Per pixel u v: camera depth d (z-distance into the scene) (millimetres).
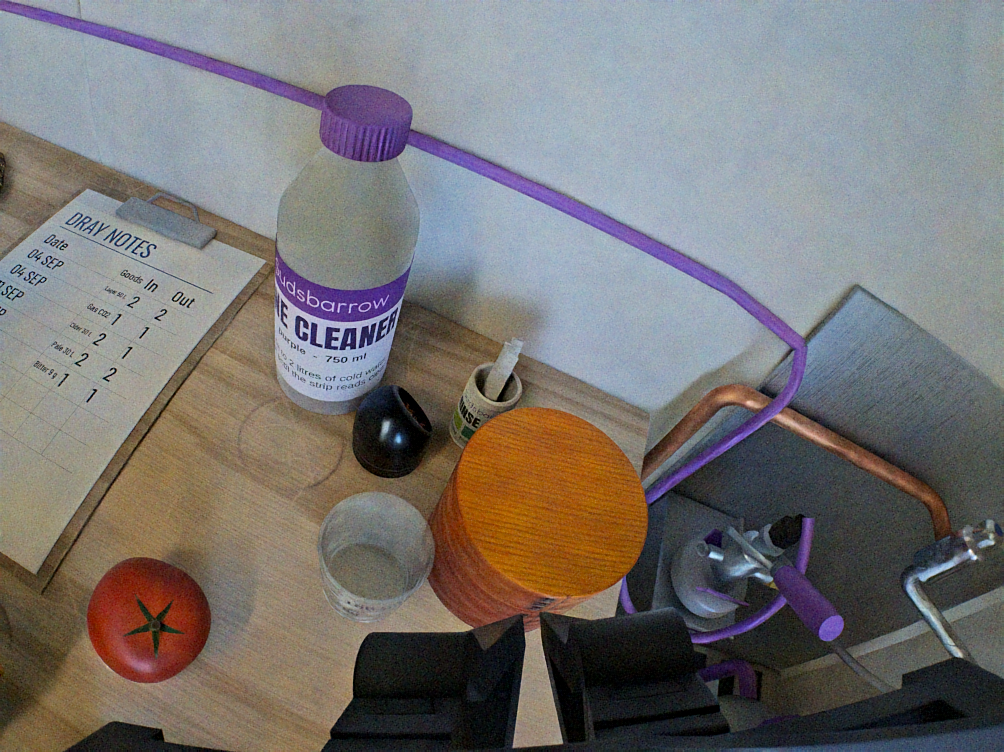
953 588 512
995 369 328
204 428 342
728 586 435
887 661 659
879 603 576
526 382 452
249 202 446
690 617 449
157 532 291
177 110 395
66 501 276
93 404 318
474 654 96
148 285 388
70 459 291
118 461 304
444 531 290
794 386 349
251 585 293
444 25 299
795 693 810
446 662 87
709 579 438
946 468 397
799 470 457
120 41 341
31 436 289
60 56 380
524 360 466
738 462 475
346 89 243
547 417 313
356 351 327
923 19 208
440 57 314
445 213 399
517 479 283
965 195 260
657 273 380
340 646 289
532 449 297
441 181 380
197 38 342
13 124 457
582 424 318
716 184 320
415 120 351
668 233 355
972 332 317
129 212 417
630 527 285
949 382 341
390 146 244
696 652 791
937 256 293
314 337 311
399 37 311
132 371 342
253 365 383
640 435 455
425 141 346
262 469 339
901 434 390
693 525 511
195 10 326
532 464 291
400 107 246
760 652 766
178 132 411
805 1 228
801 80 258
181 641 226
